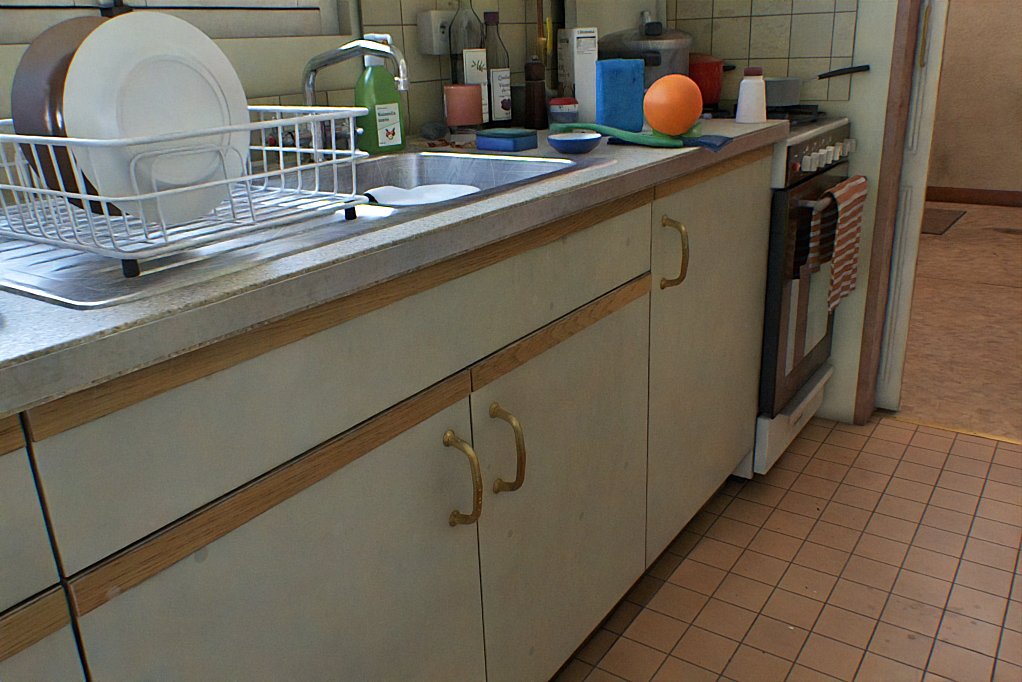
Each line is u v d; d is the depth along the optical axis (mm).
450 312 970
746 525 1951
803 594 1706
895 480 2118
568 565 1325
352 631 918
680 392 1599
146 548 682
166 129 791
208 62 829
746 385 1927
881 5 2070
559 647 1346
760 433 2041
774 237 1890
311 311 788
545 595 1277
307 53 1470
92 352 588
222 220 868
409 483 959
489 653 1168
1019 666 1493
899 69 2088
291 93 1456
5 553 593
